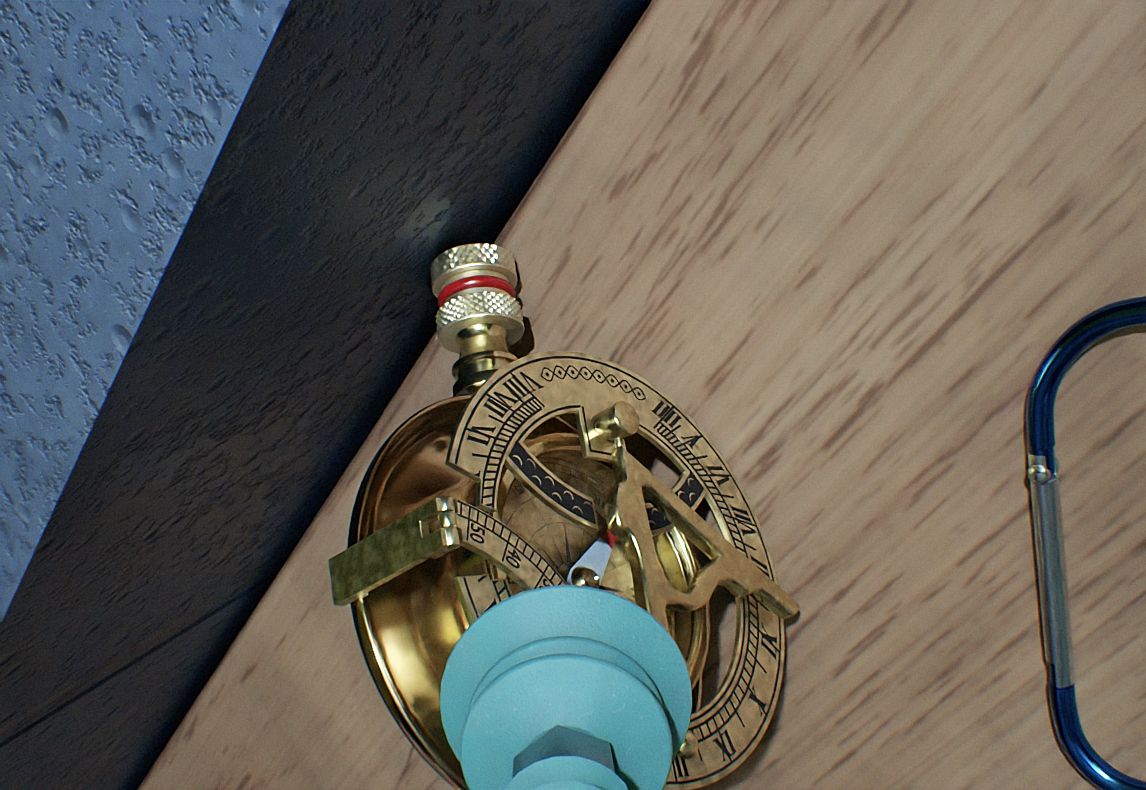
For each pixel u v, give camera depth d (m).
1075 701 0.283
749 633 0.296
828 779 0.326
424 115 0.263
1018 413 0.273
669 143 0.294
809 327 0.291
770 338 0.296
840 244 0.281
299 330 0.297
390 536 0.263
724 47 0.280
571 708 0.215
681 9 0.282
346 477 0.379
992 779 0.303
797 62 0.273
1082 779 0.292
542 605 0.226
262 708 0.431
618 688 0.216
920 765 0.312
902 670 0.306
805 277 0.287
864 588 0.304
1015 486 0.278
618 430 0.286
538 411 0.283
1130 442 0.263
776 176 0.283
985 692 0.297
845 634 0.311
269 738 0.434
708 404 0.310
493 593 0.260
